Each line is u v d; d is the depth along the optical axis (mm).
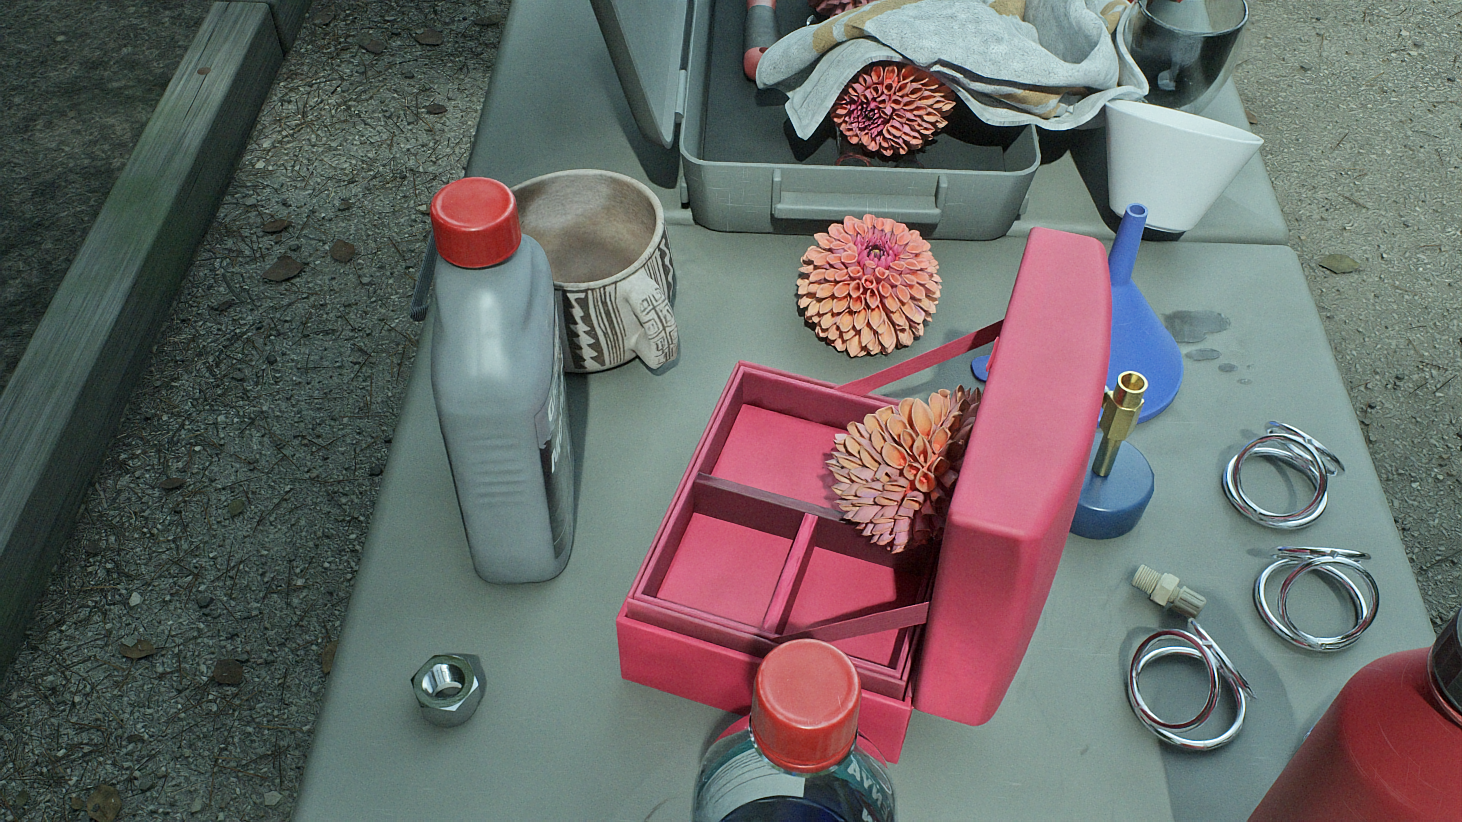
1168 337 829
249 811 1424
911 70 873
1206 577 737
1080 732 673
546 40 1076
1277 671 698
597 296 776
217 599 1601
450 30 2414
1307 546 752
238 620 1582
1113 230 936
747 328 861
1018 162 918
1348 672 698
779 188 866
